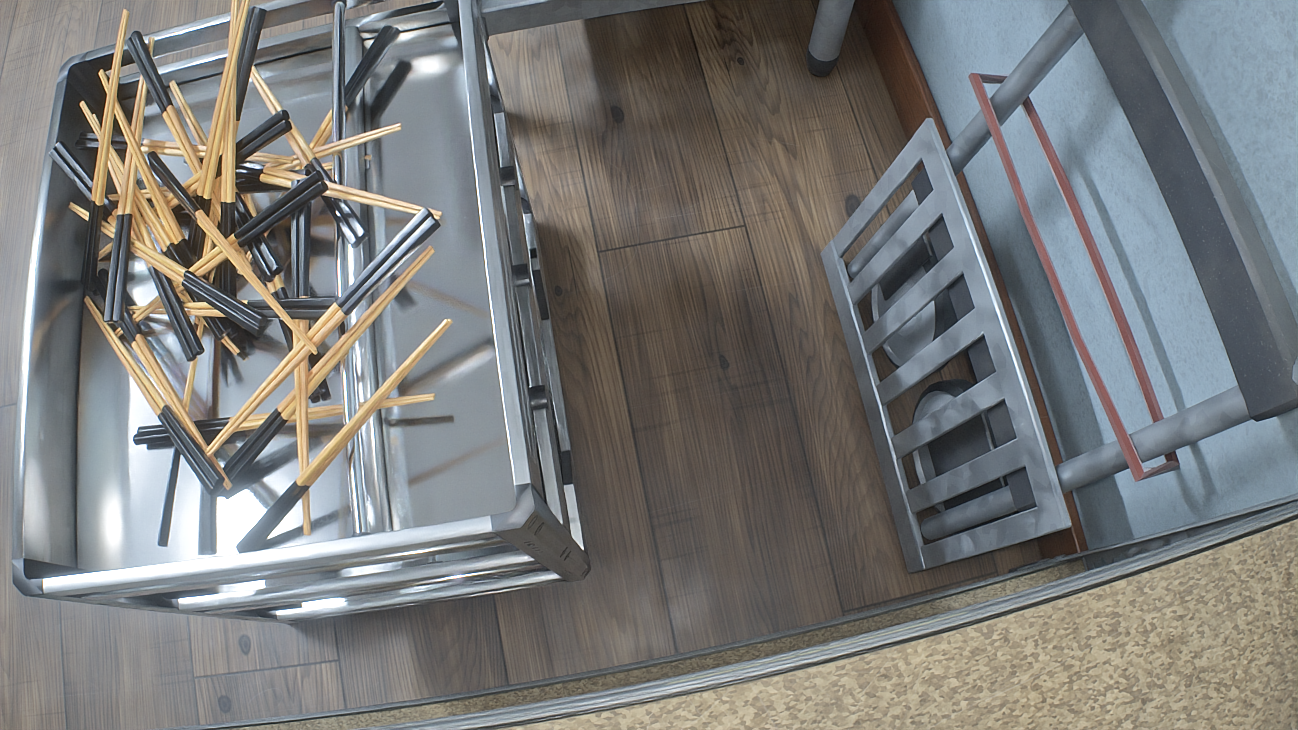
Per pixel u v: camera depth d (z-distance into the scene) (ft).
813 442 3.063
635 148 3.474
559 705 1.042
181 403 1.734
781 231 3.345
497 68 3.618
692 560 2.925
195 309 1.845
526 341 2.292
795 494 3.000
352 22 2.120
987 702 1.021
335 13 1.990
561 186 3.415
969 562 2.911
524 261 2.386
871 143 3.484
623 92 3.569
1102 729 1.003
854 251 3.316
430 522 1.748
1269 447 1.715
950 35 2.955
